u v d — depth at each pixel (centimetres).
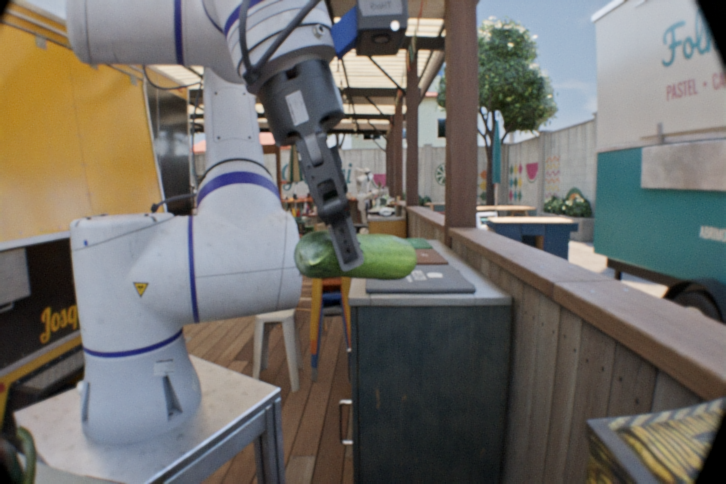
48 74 208.2
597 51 329.9
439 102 1248.6
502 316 94.5
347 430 197.4
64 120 221.0
